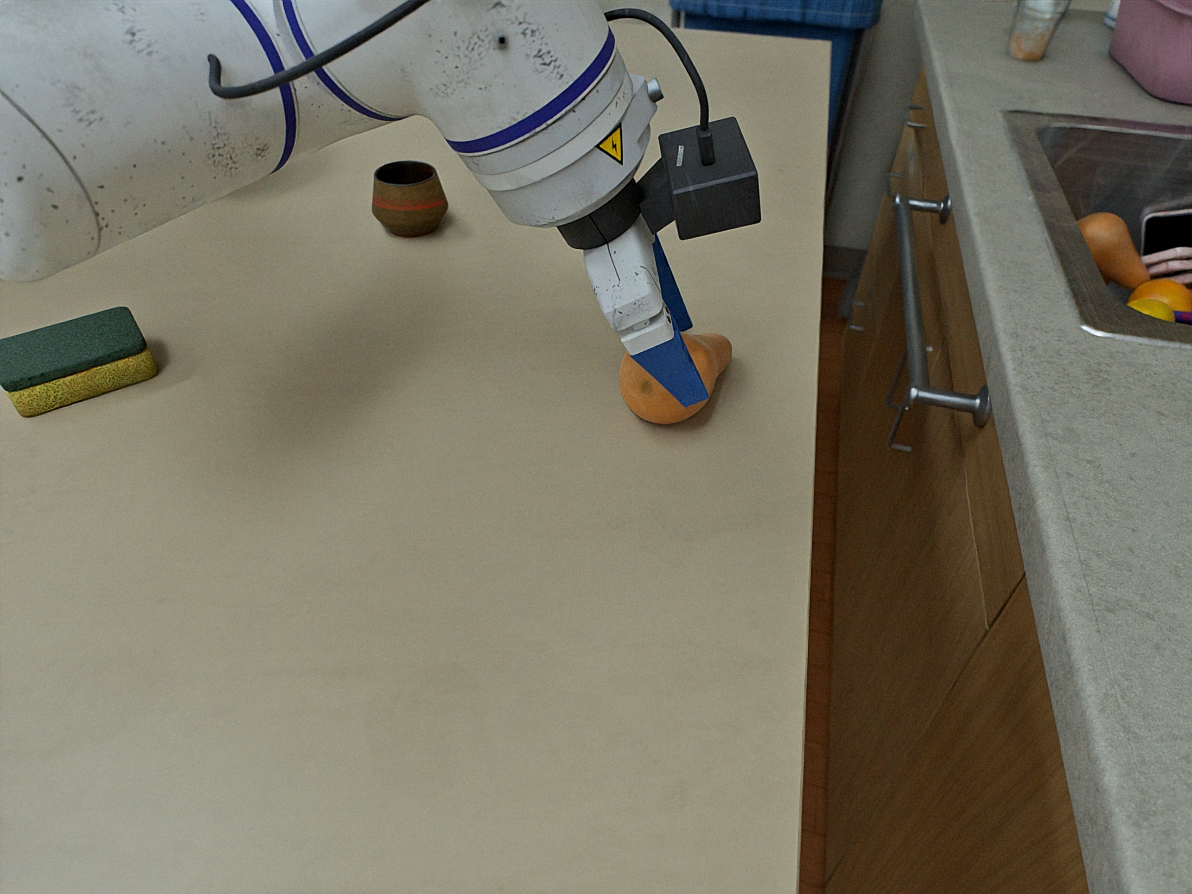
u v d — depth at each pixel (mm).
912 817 743
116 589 444
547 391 588
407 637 424
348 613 435
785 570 464
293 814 353
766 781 369
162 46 316
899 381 1194
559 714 392
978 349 818
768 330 656
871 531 1189
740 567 465
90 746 375
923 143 1379
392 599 443
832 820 1080
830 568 1591
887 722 895
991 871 550
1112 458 521
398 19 301
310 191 840
